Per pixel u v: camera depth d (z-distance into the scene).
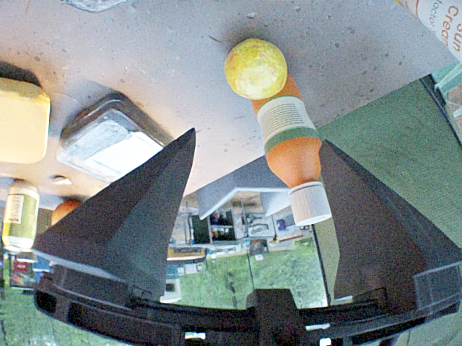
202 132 0.263
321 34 0.149
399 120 0.294
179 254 2.565
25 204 0.253
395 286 0.053
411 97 0.281
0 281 2.529
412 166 0.266
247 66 0.134
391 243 0.058
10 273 5.992
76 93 0.160
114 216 0.051
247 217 3.918
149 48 0.142
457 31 0.059
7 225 0.219
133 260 0.058
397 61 0.174
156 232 0.073
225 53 0.162
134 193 0.059
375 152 0.317
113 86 0.167
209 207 1.545
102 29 0.114
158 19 0.121
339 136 0.364
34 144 0.154
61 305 0.051
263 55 0.131
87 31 0.110
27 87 0.114
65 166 0.265
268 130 0.169
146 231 0.065
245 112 0.240
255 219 4.300
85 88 0.158
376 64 0.181
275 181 1.350
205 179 0.397
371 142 0.326
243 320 0.057
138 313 0.056
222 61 0.169
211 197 1.501
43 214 1.446
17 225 0.230
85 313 0.056
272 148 0.163
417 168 0.260
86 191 0.357
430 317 0.053
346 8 0.123
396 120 0.297
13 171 0.235
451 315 0.173
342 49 0.164
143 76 0.167
